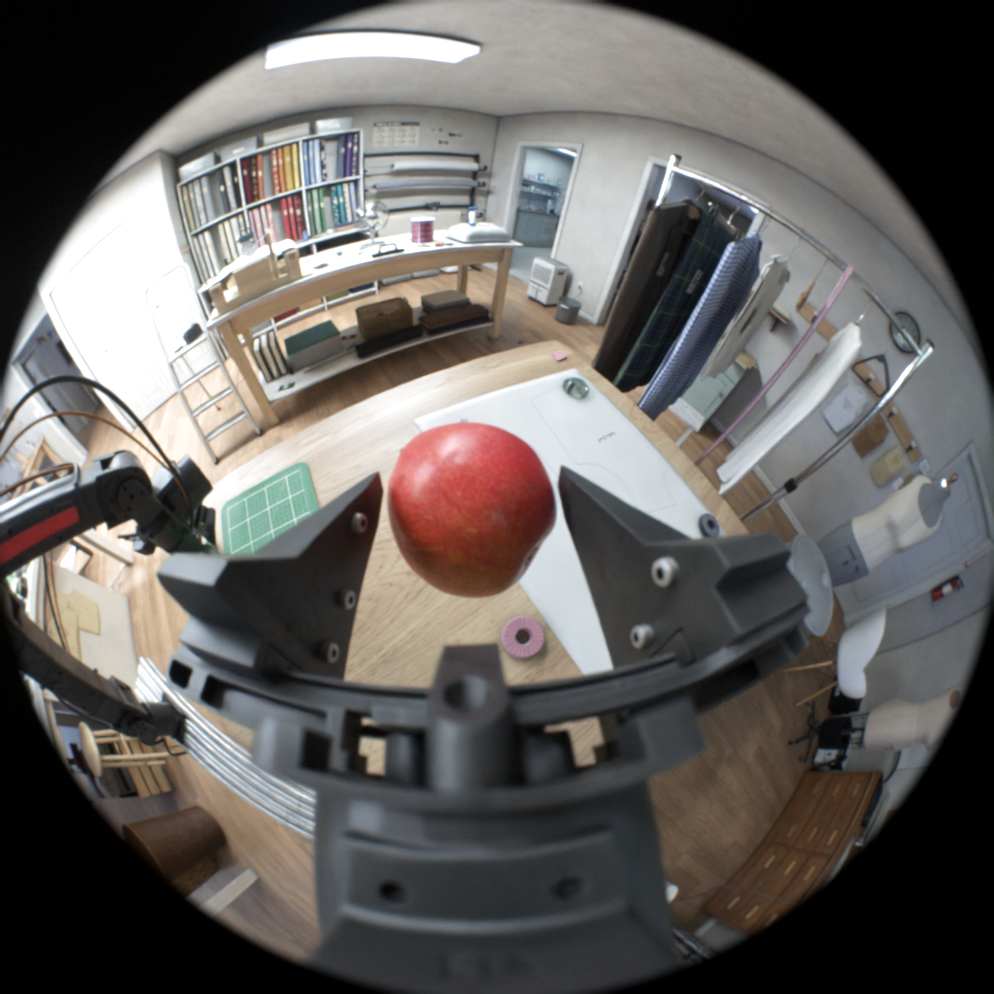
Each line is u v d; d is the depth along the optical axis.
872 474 0.904
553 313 2.796
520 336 2.400
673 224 0.401
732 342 0.479
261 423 1.584
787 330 1.195
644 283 0.540
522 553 0.100
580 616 0.404
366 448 0.504
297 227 1.608
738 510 1.748
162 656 0.706
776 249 0.862
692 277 0.470
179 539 0.206
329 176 1.368
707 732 0.956
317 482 0.456
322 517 0.074
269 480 0.439
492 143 1.794
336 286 1.191
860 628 0.646
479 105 1.064
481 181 2.330
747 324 0.434
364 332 1.766
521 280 3.307
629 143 1.010
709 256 0.423
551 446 0.560
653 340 0.629
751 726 0.939
